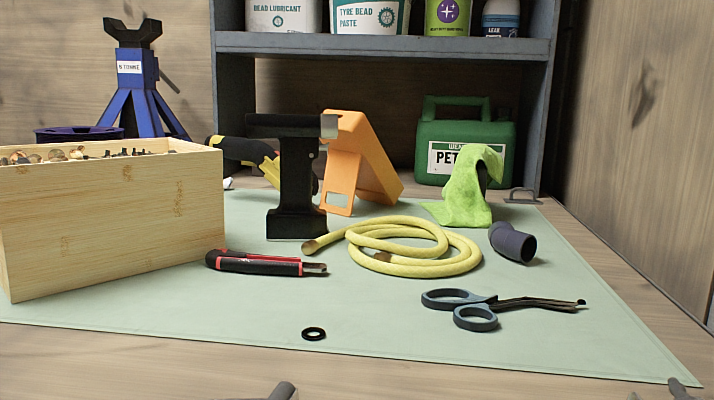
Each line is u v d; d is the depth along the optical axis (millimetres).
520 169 1289
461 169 892
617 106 891
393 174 977
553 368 439
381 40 1096
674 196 677
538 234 844
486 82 1408
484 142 1182
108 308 524
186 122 1540
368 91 1453
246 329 490
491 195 1143
